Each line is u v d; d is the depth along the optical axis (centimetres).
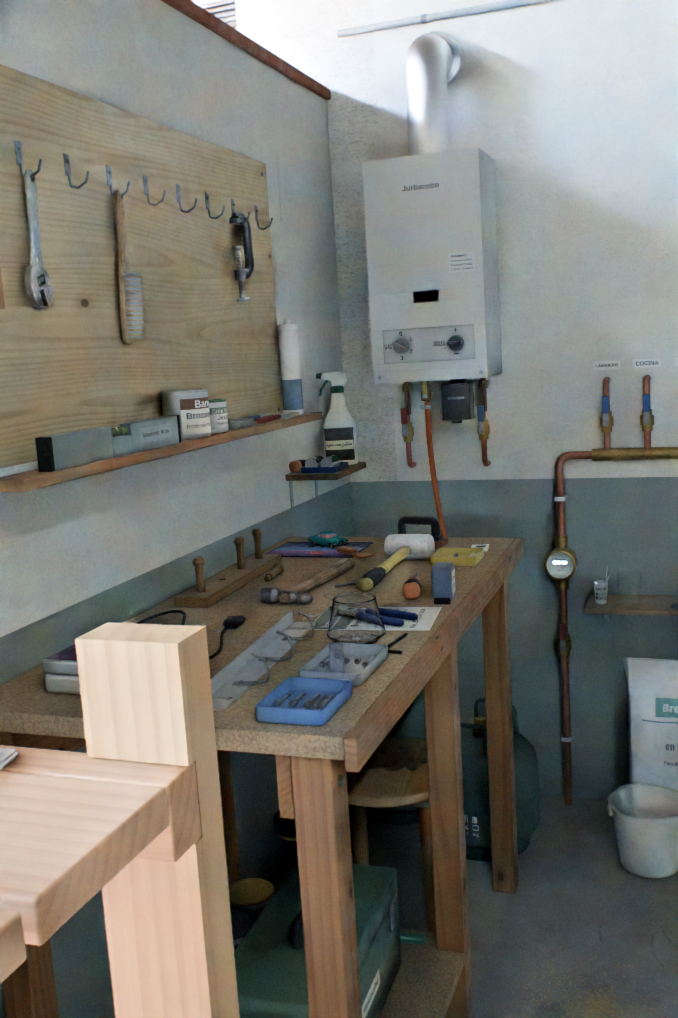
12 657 154.5
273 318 245.8
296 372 239.9
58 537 165.9
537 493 285.7
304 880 129.1
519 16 266.4
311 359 274.6
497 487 289.2
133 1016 42.3
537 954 222.2
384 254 266.7
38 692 146.9
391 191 263.3
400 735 279.5
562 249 272.6
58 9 166.7
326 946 129.6
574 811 288.0
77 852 33.0
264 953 164.8
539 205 272.7
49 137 161.3
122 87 185.2
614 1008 202.5
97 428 157.8
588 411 277.4
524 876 254.9
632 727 269.1
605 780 292.9
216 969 41.4
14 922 29.3
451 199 258.5
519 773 259.7
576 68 263.9
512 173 273.6
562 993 208.5
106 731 40.3
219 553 221.2
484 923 235.4
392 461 298.4
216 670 152.0
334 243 292.6
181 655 38.8
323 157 284.5
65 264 165.2
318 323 279.9
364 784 211.1
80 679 40.3
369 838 279.8
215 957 41.3
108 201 177.3
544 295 276.1
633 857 251.0
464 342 264.0
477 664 300.0
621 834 252.5
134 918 41.4
